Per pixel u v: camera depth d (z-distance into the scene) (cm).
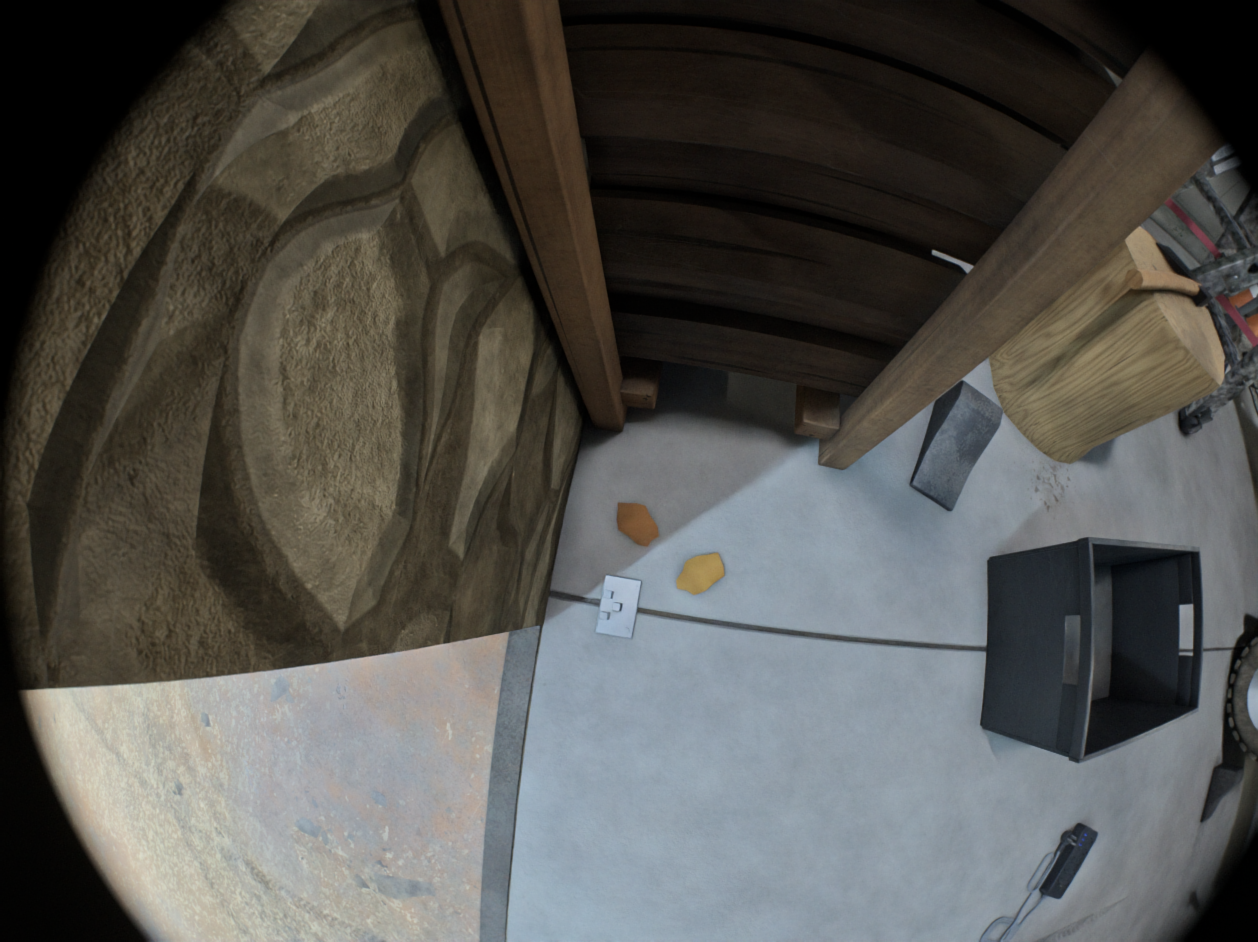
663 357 54.2
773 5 14.4
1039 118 15.1
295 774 54.1
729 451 67.4
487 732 57.9
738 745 57.9
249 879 46.3
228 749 53.7
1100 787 52.2
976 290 26.1
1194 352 29.9
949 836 52.9
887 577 63.2
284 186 9.5
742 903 51.6
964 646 61.3
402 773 55.7
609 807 55.7
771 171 28.6
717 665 60.5
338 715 57.3
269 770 53.7
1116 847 47.6
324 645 17.5
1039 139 16.2
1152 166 8.5
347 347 16.5
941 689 59.1
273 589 13.9
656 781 56.7
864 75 17.1
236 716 55.6
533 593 54.9
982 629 61.1
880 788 55.8
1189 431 67.9
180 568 9.0
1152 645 47.9
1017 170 17.9
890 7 12.2
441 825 53.9
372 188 14.2
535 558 53.8
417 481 25.3
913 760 56.6
